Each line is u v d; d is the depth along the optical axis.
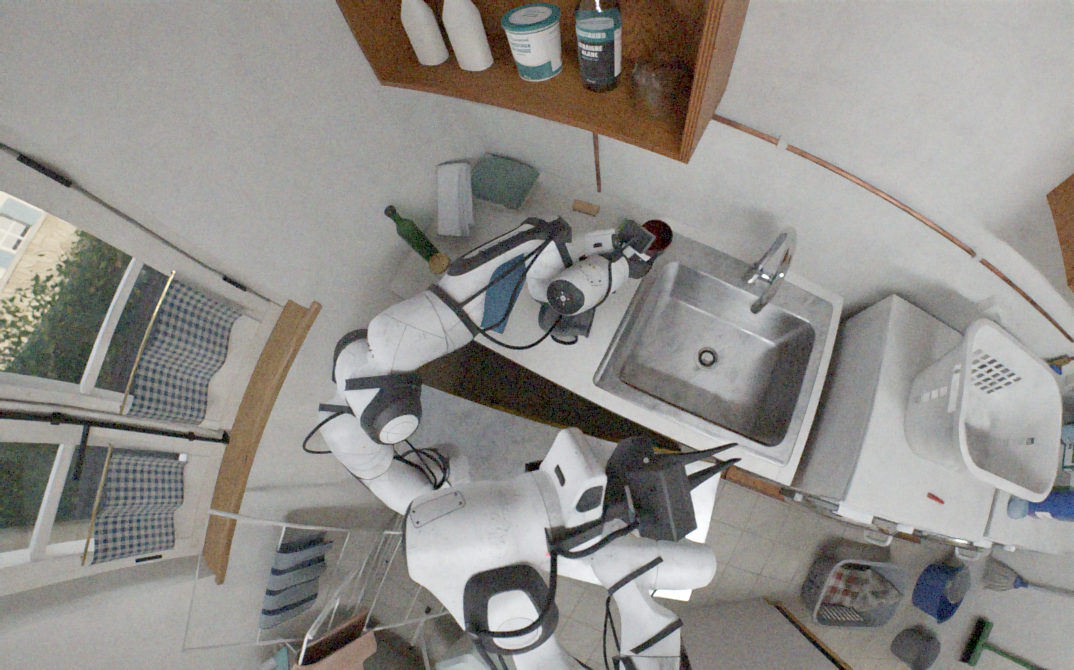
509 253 0.594
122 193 0.206
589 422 1.764
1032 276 0.509
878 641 1.229
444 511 0.244
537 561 0.264
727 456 0.878
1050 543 0.491
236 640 0.467
